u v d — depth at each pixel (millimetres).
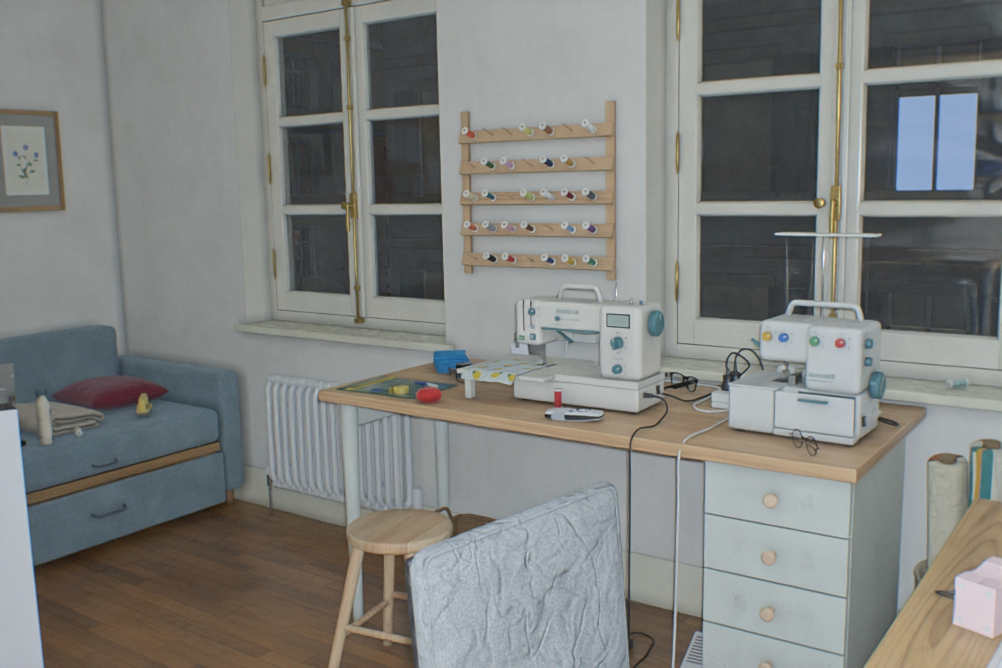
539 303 2710
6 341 4095
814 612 2172
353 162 3861
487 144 3318
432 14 3574
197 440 4051
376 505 3720
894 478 2415
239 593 3321
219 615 3150
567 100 3115
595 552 1495
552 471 3344
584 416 2488
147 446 3852
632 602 3189
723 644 2315
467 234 3377
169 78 4256
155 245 4473
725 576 2288
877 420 2338
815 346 2250
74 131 4417
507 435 3436
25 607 2371
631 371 2555
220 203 4167
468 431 3537
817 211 2840
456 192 3423
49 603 3260
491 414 2600
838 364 2223
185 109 4220
